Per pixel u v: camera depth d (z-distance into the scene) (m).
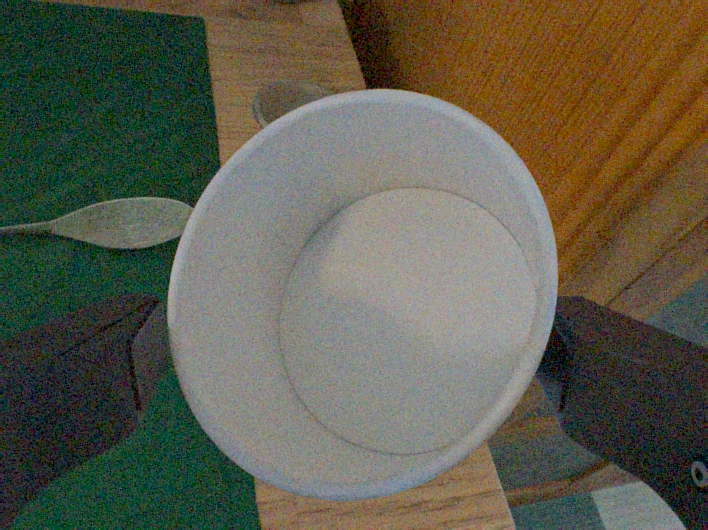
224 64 0.406
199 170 0.344
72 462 0.103
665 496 0.098
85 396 0.101
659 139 0.232
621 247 0.270
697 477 0.089
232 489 0.247
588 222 0.273
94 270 0.290
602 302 0.320
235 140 0.366
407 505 0.262
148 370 0.115
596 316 0.114
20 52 0.363
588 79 0.277
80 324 0.108
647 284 0.315
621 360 0.099
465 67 0.386
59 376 0.097
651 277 0.309
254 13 0.449
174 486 0.242
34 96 0.345
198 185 0.337
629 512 1.207
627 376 0.099
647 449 0.100
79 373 0.099
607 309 0.117
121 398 0.107
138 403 0.111
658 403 0.096
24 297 0.273
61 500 0.229
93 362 0.100
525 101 0.325
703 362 0.096
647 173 0.239
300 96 0.404
